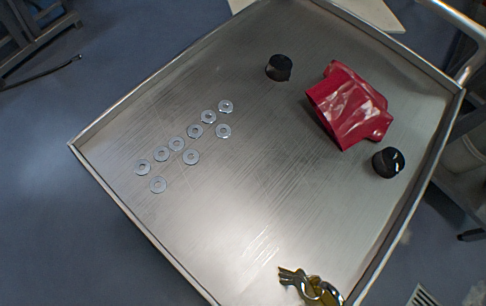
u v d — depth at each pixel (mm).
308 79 391
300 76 394
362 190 316
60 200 1200
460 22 317
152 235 297
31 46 1509
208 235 312
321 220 307
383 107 337
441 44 1452
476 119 634
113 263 1074
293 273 259
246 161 344
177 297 1006
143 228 300
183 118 377
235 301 280
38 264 1088
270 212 316
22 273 1075
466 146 775
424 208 1047
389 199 308
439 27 1524
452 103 355
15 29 1354
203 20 1613
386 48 412
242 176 337
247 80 396
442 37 1481
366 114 331
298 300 274
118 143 369
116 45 1577
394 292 927
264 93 385
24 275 1072
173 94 395
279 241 302
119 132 376
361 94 331
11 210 1198
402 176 318
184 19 1629
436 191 1071
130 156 359
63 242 1121
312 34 431
